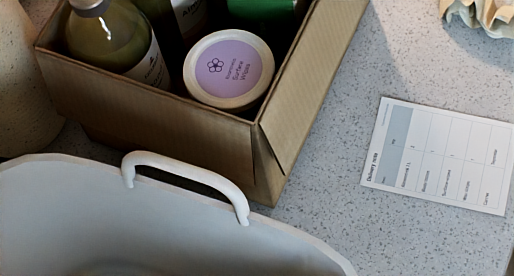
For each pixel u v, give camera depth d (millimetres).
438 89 946
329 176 913
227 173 812
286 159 804
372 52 973
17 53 810
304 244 670
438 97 941
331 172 915
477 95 938
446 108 935
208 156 801
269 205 896
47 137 926
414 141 921
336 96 953
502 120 923
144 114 789
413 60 964
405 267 863
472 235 871
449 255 864
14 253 794
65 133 964
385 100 943
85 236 835
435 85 948
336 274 672
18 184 735
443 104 937
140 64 803
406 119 932
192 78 783
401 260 866
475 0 941
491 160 903
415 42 974
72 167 717
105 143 943
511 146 908
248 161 777
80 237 838
